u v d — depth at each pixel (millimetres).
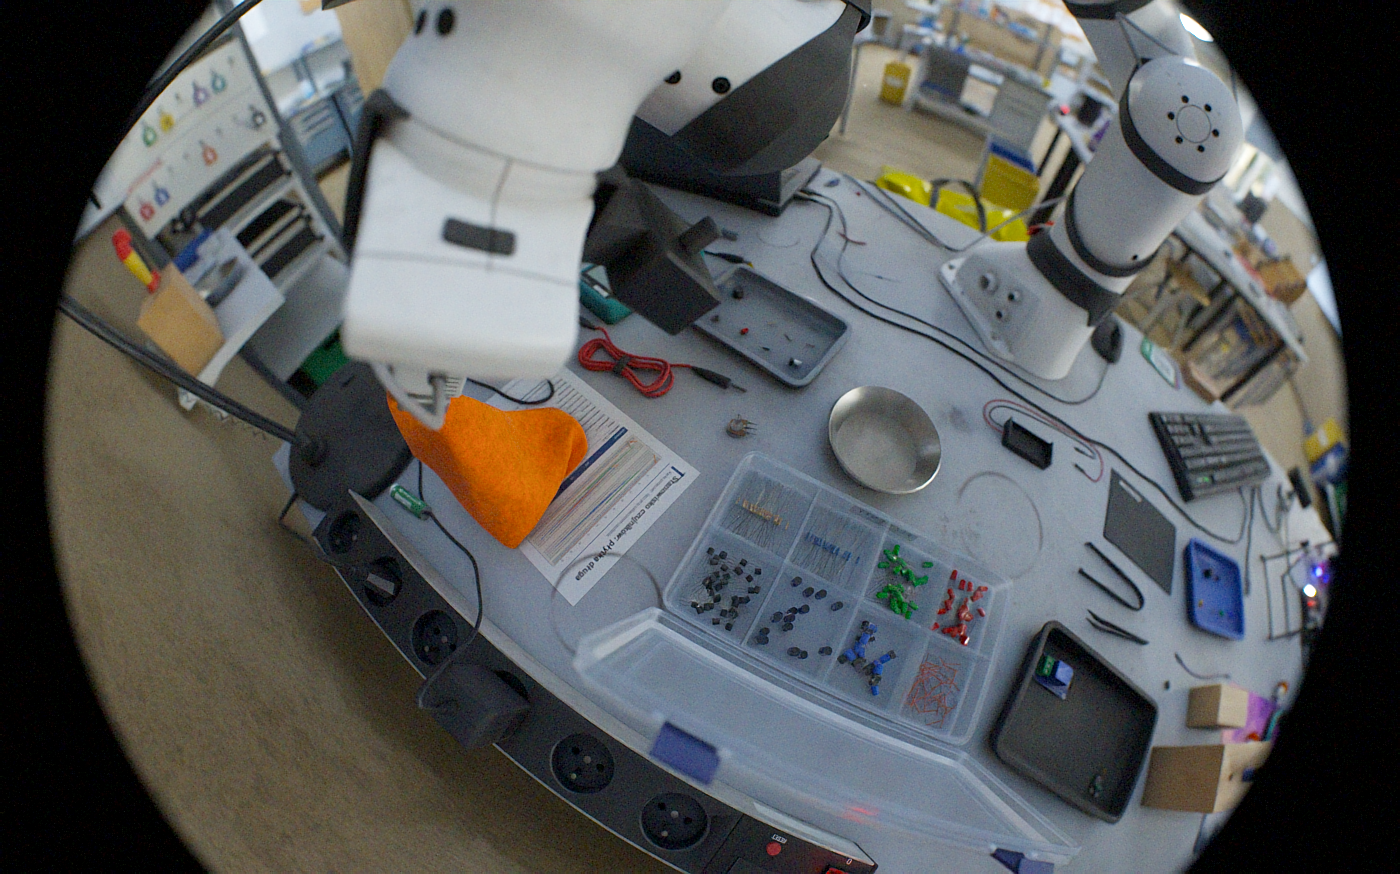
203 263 429
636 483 343
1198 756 134
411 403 120
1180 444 342
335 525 273
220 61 315
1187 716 195
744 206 550
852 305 453
